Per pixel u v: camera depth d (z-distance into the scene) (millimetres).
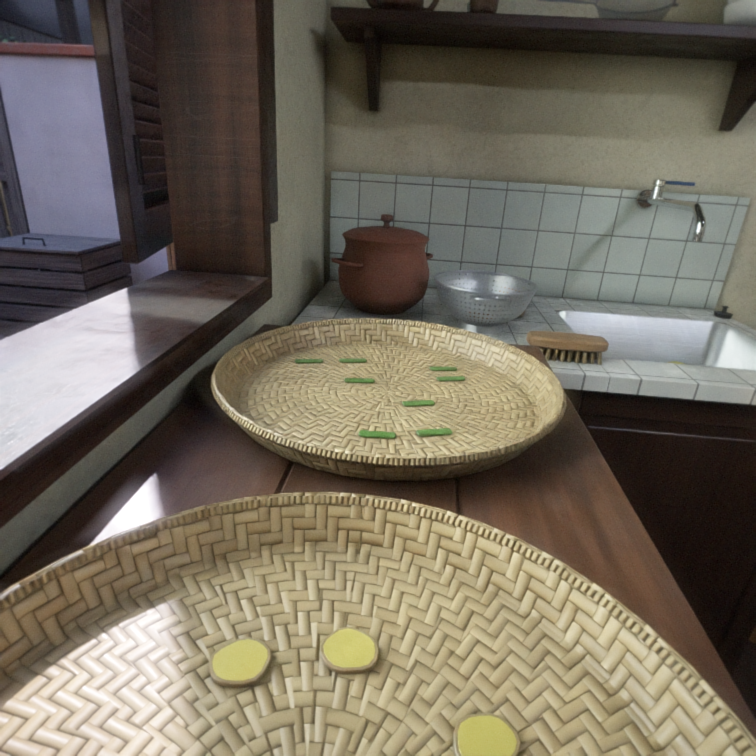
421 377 692
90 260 2744
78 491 454
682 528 1051
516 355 714
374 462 437
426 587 350
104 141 2949
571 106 1289
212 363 735
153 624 311
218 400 525
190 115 826
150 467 473
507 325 1173
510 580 346
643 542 414
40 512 408
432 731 261
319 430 543
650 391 918
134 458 486
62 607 304
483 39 1166
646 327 1326
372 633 314
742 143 1286
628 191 1339
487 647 309
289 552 374
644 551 404
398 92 1313
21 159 3031
